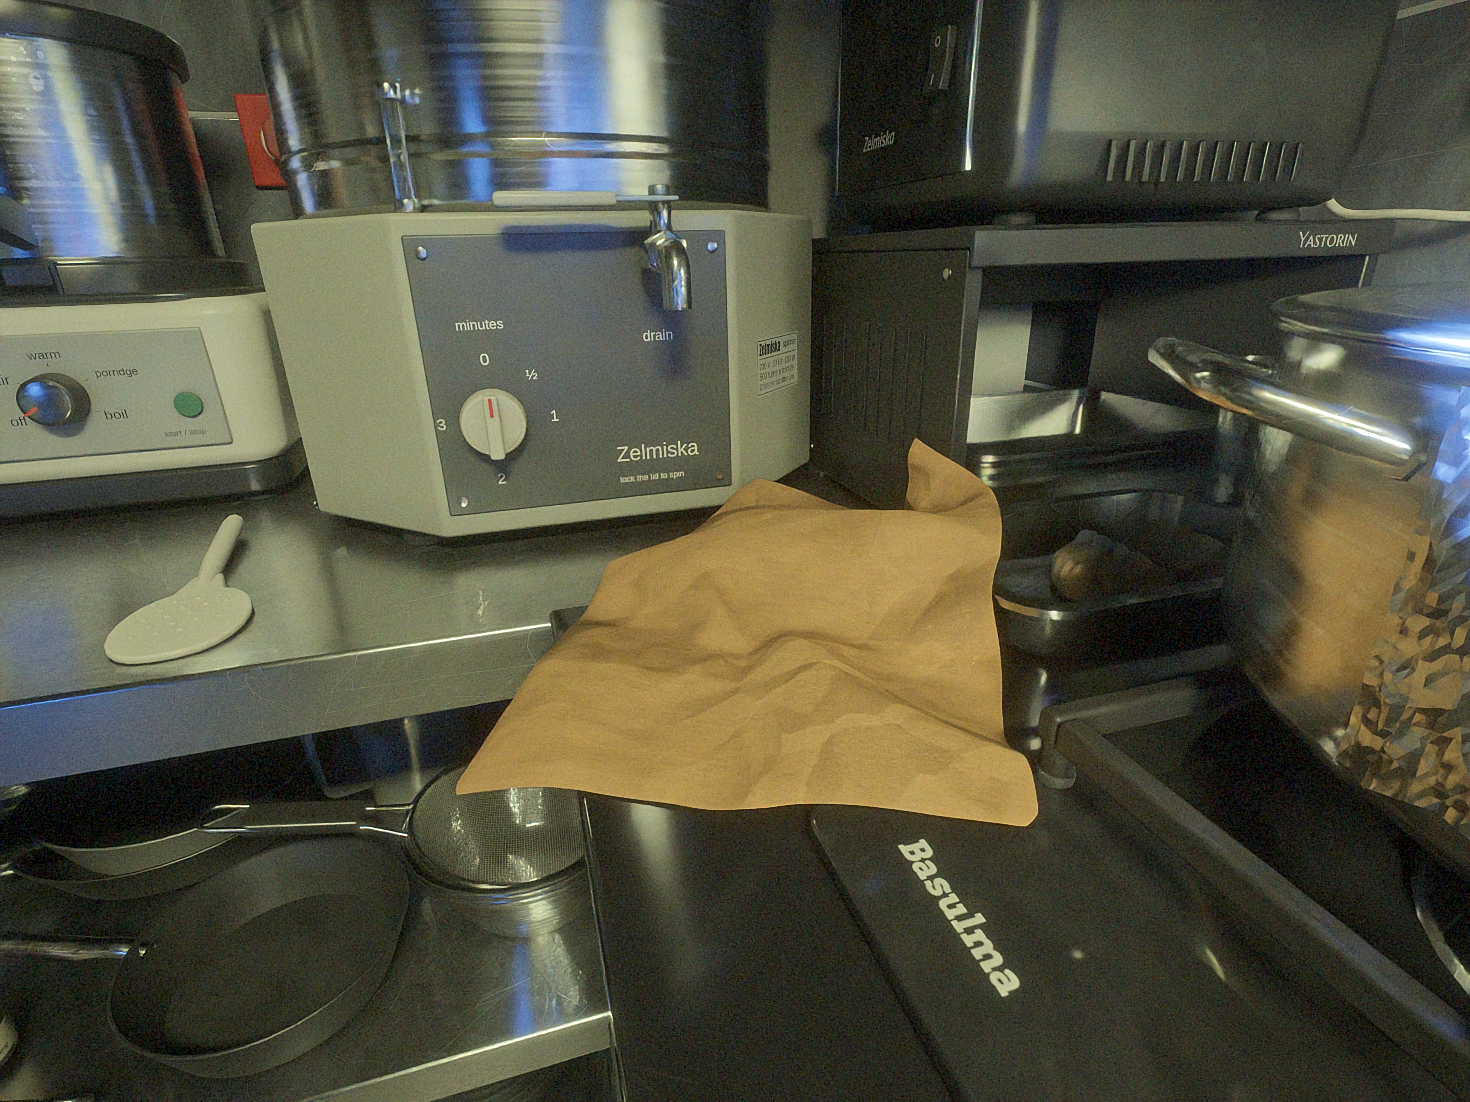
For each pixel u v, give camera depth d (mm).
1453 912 197
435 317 454
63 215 551
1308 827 231
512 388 481
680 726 301
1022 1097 160
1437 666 156
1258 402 173
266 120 740
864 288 543
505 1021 552
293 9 444
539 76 436
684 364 508
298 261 479
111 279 565
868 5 511
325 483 547
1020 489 517
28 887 685
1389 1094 159
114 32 547
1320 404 169
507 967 594
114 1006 520
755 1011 188
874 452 562
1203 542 395
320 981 581
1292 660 205
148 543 554
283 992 573
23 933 560
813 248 620
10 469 573
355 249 451
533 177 454
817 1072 174
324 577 485
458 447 484
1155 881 213
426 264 443
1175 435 525
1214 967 188
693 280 490
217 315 579
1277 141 455
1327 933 165
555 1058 555
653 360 501
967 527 366
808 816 253
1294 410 171
